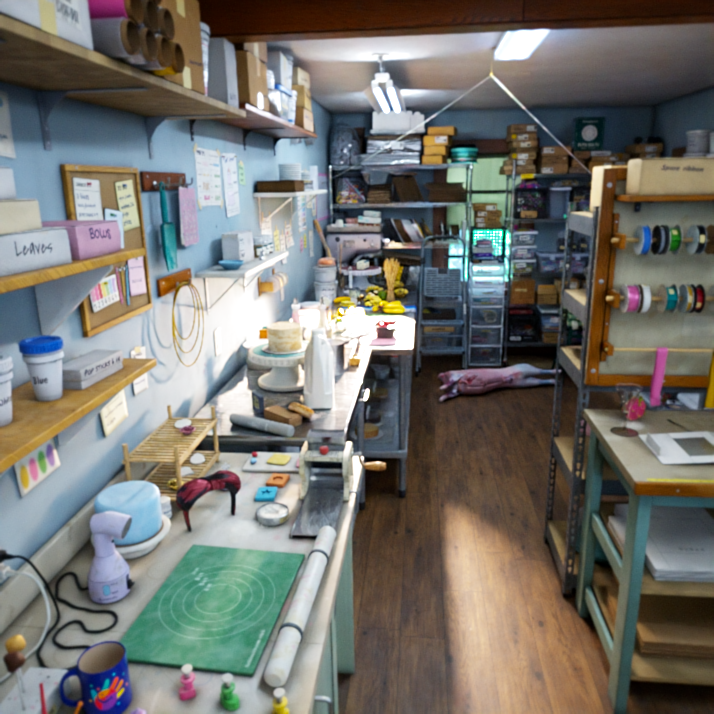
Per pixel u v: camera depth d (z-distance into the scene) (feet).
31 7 3.073
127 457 5.787
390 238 20.919
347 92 15.299
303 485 6.053
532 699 7.247
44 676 3.691
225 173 9.231
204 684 3.822
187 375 7.829
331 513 5.675
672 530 7.423
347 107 18.326
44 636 4.189
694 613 7.534
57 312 4.737
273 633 4.246
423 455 13.763
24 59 3.566
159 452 5.962
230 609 4.444
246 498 6.082
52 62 3.665
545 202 18.842
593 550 8.291
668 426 7.487
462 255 20.799
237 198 9.840
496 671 7.670
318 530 5.400
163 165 7.036
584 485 8.516
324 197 18.541
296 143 13.721
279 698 3.505
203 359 8.400
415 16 6.496
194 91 5.289
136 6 3.968
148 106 5.749
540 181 19.953
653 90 15.907
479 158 20.006
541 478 12.606
